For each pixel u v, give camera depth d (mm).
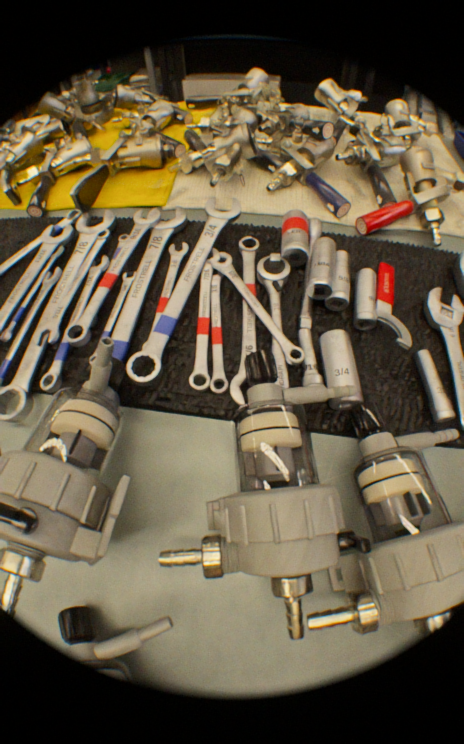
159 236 321
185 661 168
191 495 219
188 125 434
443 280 303
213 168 338
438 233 329
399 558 140
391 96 1734
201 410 244
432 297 276
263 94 474
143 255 323
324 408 241
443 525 147
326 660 166
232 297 297
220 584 191
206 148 349
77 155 397
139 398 250
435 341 269
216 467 228
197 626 179
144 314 287
